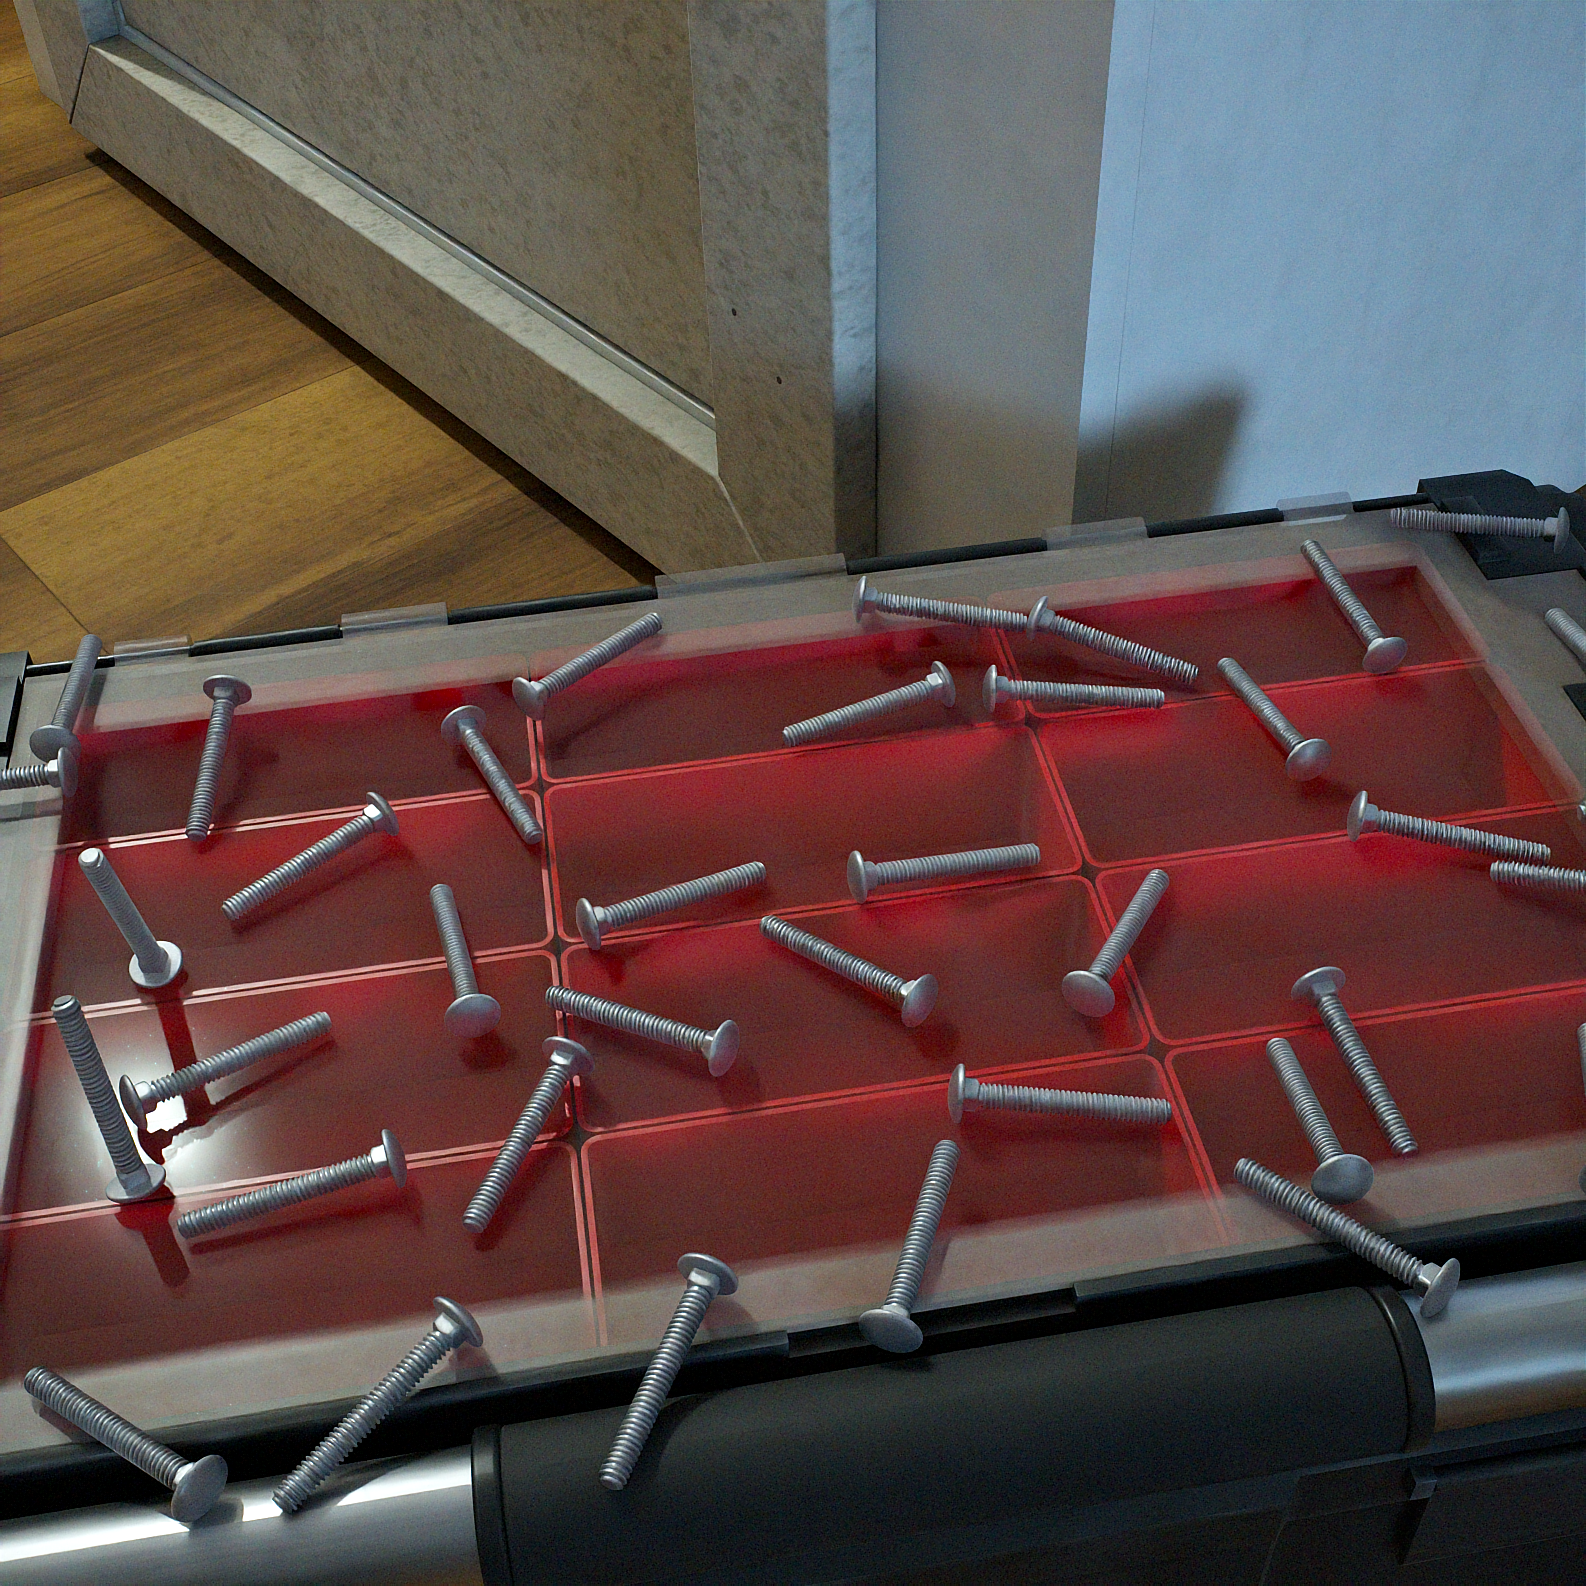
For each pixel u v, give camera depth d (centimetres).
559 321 100.1
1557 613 58.4
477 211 101.8
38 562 104.4
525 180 96.3
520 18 89.7
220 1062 48.4
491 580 102.0
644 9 81.7
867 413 81.4
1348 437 85.7
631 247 91.4
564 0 86.1
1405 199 78.5
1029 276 70.5
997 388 74.9
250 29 113.3
